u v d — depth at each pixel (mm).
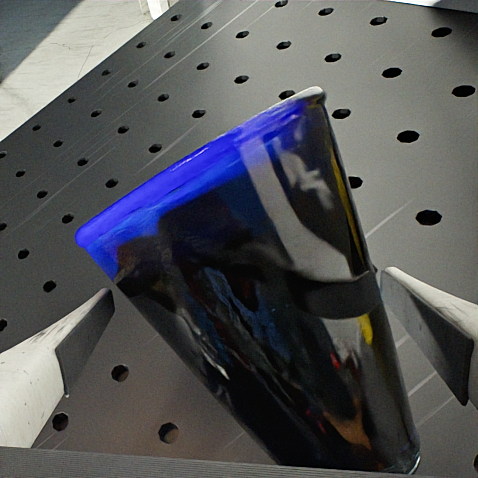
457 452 198
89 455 60
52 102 502
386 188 281
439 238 251
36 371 112
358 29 368
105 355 297
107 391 283
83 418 279
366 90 330
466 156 271
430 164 278
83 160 427
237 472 52
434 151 281
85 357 141
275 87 370
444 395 211
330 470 50
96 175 402
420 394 215
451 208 258
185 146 375
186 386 264
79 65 2296
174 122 398
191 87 415
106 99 461
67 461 60
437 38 329
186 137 381
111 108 449
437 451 201
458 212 255
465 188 261
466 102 291
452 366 96
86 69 2245
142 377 278
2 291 370
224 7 465
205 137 372
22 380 107
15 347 125
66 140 450
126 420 267
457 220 253
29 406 106
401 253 255
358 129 314
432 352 106
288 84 366
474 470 193
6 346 336
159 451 250
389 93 320
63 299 338
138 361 285
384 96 320
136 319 303
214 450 239
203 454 240
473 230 246
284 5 435
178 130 390
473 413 203
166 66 450
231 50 421
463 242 245
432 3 346
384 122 308
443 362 100
